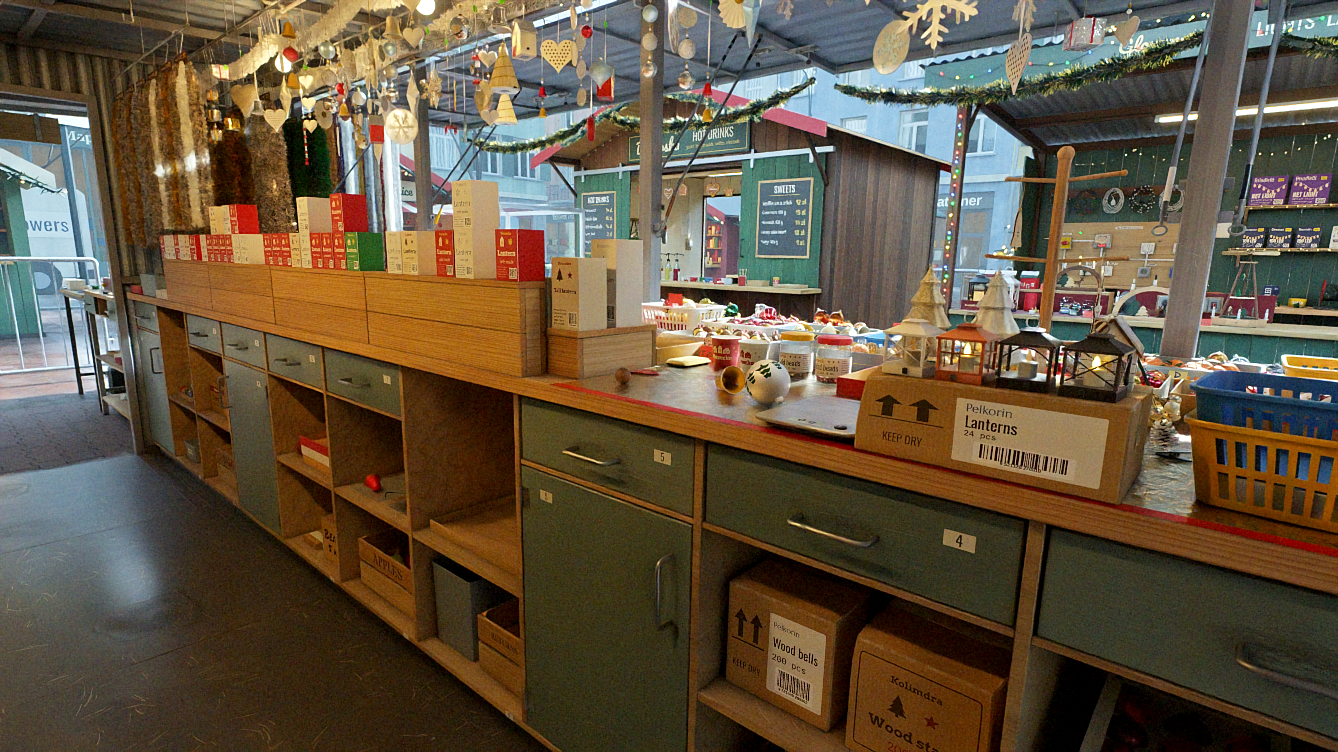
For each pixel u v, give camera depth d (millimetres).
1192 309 1413
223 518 3026
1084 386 748
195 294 2895
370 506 2048
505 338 1425
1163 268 5725
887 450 890
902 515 906
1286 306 5164
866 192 5922
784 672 1149
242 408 2724
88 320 4790
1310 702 653
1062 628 792
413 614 1929
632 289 1489
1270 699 673
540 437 1422
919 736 986
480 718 1762
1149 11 2381
